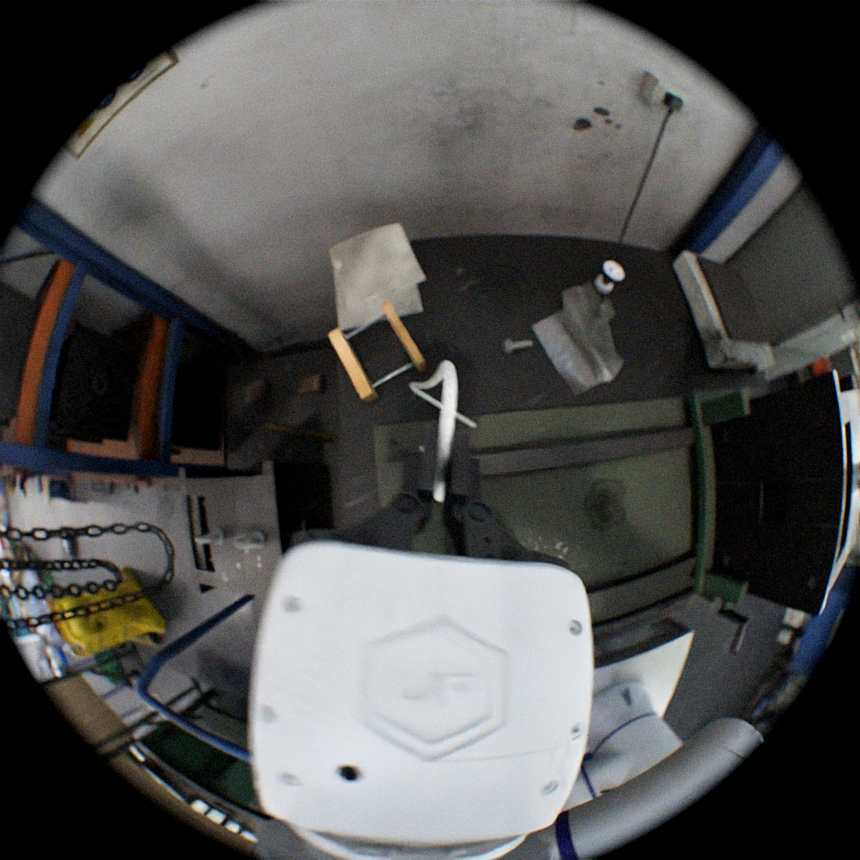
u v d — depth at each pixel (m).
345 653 0.063
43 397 0.263
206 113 0.203
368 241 0.489
